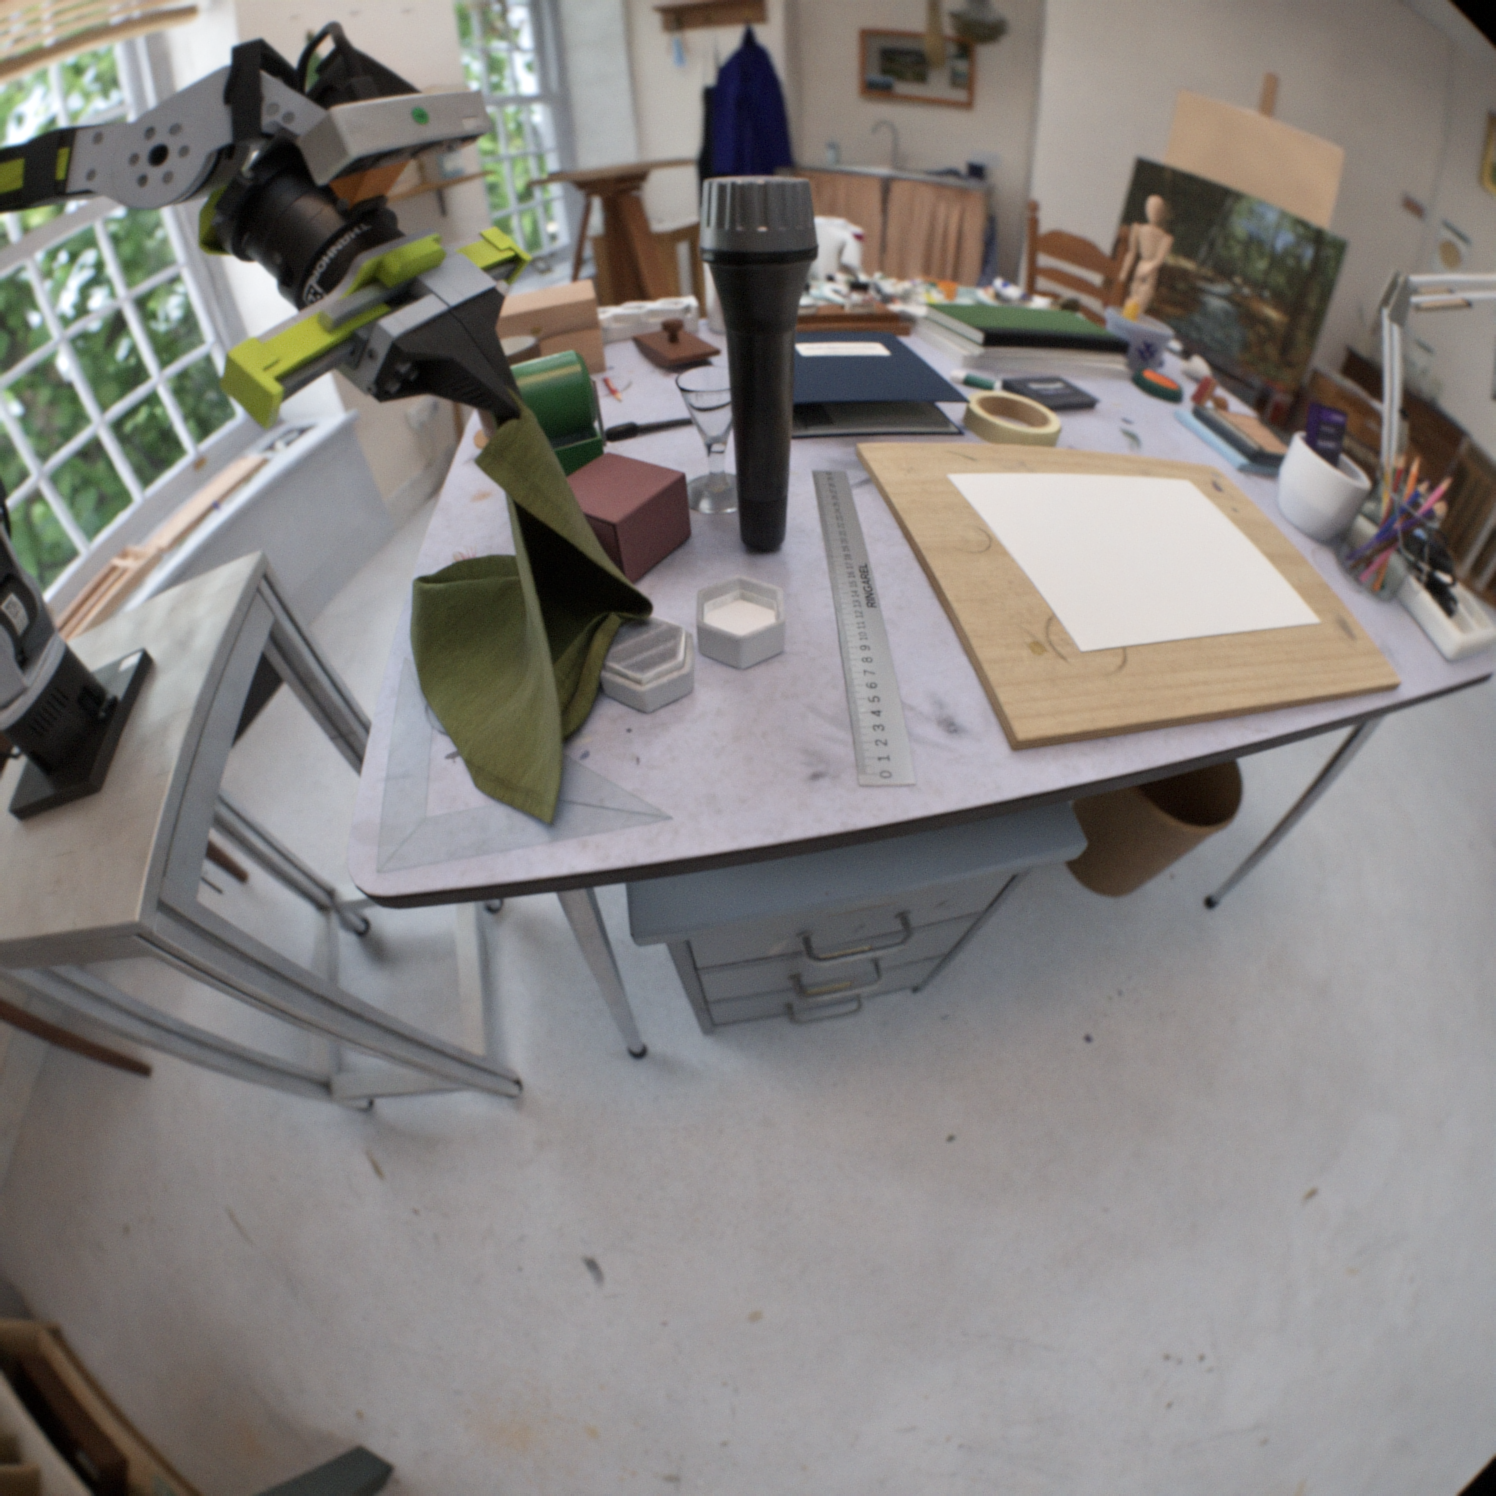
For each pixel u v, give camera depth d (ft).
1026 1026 2.926
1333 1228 1.756
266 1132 2.605
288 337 0.567
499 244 0.834
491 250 0.826
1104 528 1.396
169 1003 3.022
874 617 1.257
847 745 1.080
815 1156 2.637
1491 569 4.804
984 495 1.472
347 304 0.601
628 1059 2.971
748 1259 2.341
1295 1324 1.462
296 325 0.575
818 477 1.596
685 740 1.102
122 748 1.092
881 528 1.456
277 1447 1.335
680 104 6.408
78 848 0.923
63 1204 1.932
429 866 0.974
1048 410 1.772
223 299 3.688
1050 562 1.304
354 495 5.259
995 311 2.253
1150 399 2.141
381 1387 1.775
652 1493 1.523
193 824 1.090
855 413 1.819
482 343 0.767
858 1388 1.877
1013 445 1.669
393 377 0.712
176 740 1.091
